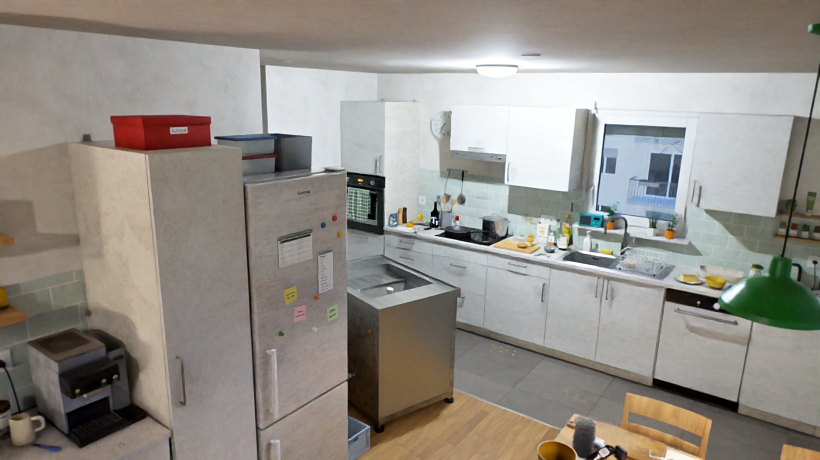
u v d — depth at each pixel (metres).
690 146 4.369
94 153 2.141
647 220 4.665
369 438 3.489
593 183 4.875
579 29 1.751
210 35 2.249
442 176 5.788
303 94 5.216
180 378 2.173
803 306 1.592
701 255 4.465
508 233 5.452
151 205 1.967
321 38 2.257
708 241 4.415
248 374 2.460
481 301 5.085
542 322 4.758
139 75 2.461
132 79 2.439
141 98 2.485
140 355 2.231
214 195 2.165
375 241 5.713
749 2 1.207
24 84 2.108
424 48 2.616
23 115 2.122
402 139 5.626
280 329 2.536
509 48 2.501
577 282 4.503
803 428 3.800
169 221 2.025
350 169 5.731
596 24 1.624
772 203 3.822
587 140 4.835
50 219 2.259
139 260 2.090
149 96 2.514
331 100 5.533
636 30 1.740
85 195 2.253
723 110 4.190
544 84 4.967
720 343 3.962
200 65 2.697
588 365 4.646
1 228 2.123
